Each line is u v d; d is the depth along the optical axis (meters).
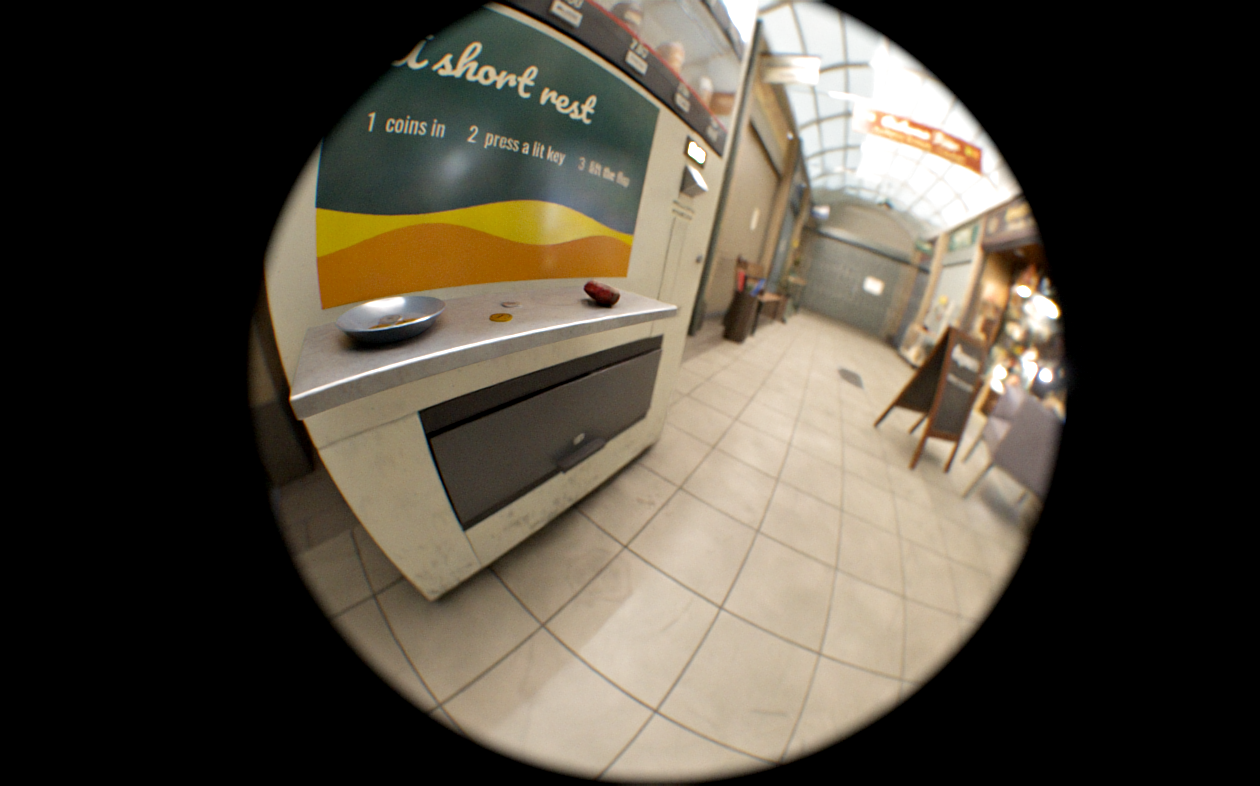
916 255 5.930
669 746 0.246
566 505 0.701
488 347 0.200
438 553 0.371
